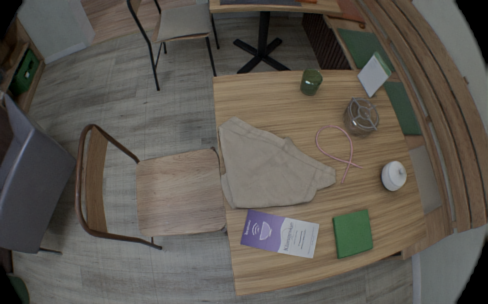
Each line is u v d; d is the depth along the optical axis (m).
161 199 0.963
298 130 0.761
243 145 0.731
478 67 0.584
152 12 2.128
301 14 2.043
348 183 0.695
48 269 1.174
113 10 2.219
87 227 0.582
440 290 0.845
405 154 0.731
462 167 0.784
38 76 1.829
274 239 0.637
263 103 0.798
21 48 1.444
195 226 0.924
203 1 1.834
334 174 0.691
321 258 0.613
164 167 1.015
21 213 0.792
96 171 0.729
